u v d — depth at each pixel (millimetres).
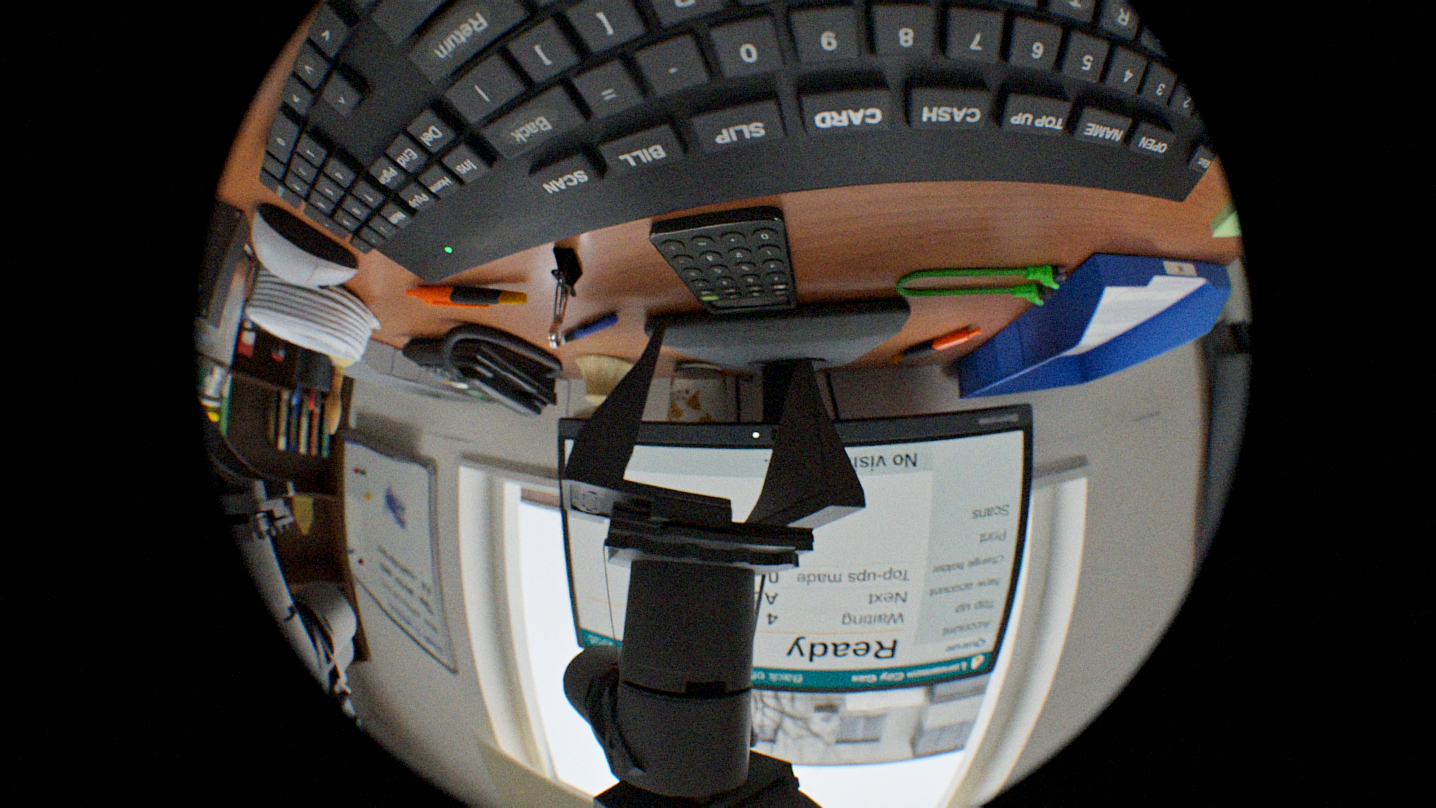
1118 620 236
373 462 814
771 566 127
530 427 670
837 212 168
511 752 458
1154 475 302
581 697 112
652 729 77
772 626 285
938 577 254
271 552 67
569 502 130
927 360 459
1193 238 96
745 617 118
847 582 277
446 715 497
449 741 455
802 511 152
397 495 736
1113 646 215
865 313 263
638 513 115
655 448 350
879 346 395
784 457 179
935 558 259
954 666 221
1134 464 331
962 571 248
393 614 636
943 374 498
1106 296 196
